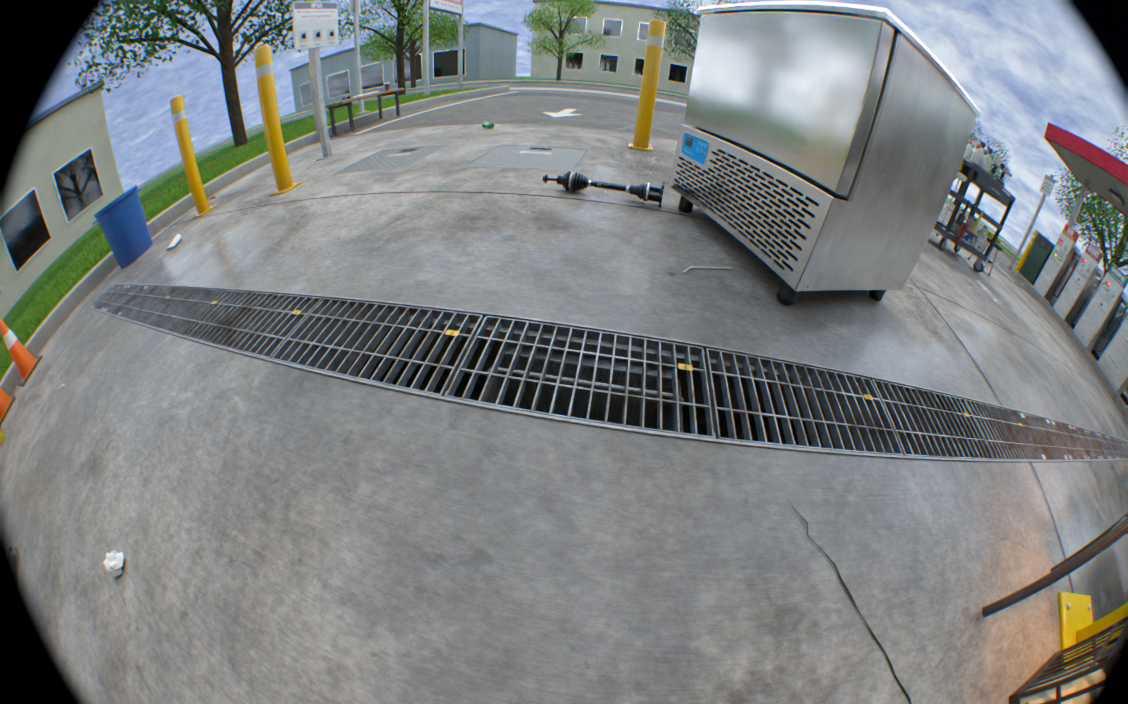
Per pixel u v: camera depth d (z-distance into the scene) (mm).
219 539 355
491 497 510
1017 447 620
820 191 692
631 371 819
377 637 335
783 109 710
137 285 882
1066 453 574
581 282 932
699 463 580
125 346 597
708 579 440
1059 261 2167
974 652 255
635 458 581
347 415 579
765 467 579
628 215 1296
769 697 307
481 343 875
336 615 341
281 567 364
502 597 407
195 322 729
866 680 294
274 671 250
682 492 541
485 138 2337
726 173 1044
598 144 2302
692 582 437
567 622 391
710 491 543
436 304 827
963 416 701
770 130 782
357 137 2877
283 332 721
